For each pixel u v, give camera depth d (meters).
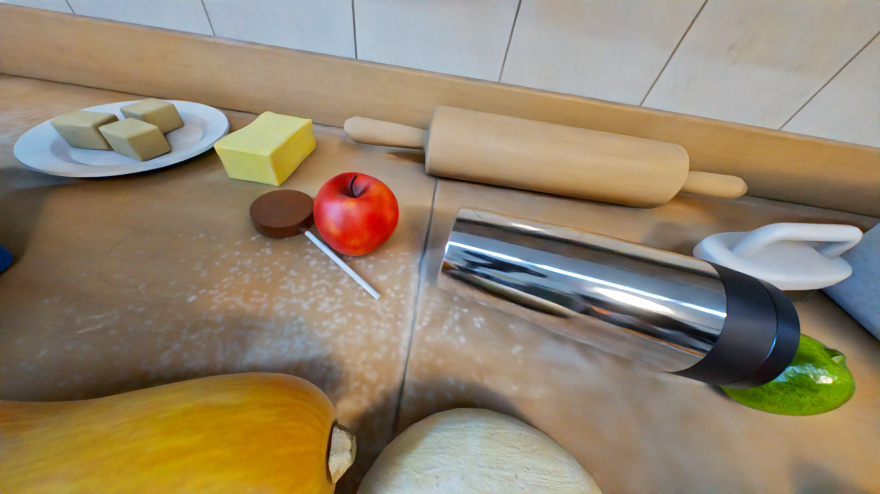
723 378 0.161
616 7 0.310
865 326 0.253
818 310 0.266
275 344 0.184
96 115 0.292
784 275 0.228
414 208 0.303
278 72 0.369
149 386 0.159
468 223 0.184
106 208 0.251
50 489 0.071
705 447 0.171
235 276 0.217
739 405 0.192
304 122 0.328
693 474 0.160
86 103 0.381
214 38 0.355
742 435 0.178
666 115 0.354
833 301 0.277
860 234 0.230
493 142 0.294
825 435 0.184
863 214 0.418
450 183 0.346
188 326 0.186
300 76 0.370
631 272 0.161
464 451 0.122
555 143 0.294
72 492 0.071
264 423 0.094
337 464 0.106
